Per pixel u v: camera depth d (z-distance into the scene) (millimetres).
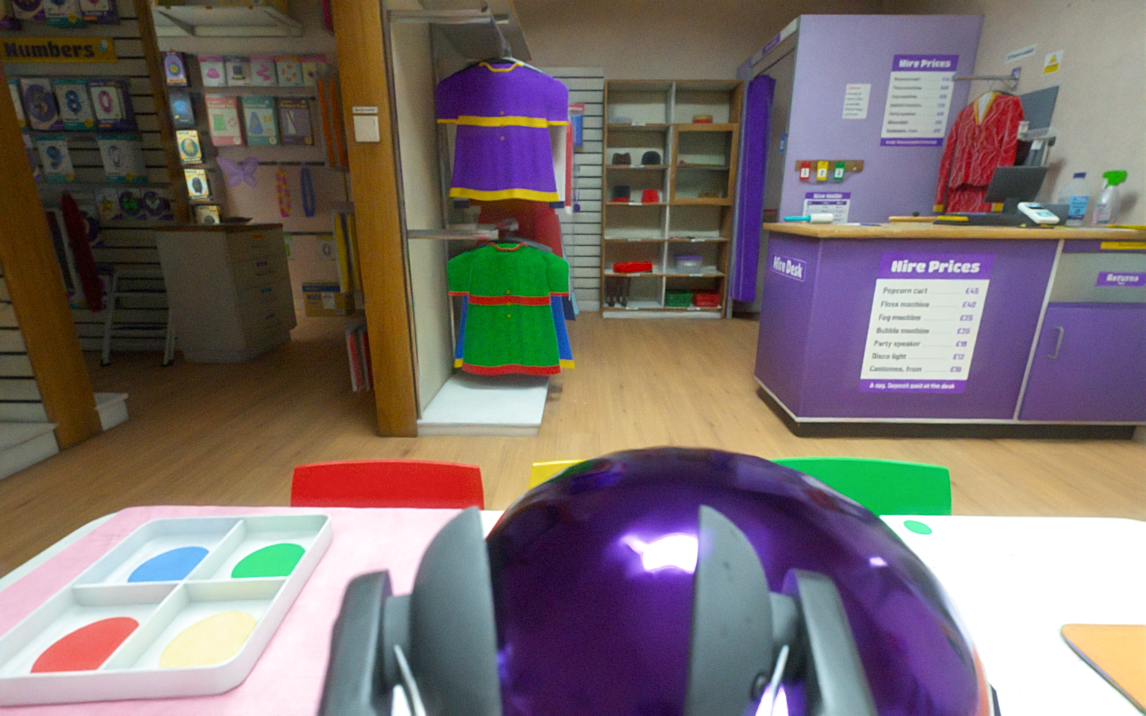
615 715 227
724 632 74
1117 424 2172
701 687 72
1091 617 497
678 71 4307
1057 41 2604
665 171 4392
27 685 395
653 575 269
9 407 2034
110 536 610
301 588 519
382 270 2021
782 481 354
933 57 3145
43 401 2019
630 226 4656
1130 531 629
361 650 71
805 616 78
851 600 259
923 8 3639
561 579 282
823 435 2247
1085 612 503
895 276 2011
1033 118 2726
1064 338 2052
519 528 341
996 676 434
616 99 4366
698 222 4638
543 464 799
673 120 4113
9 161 1881
